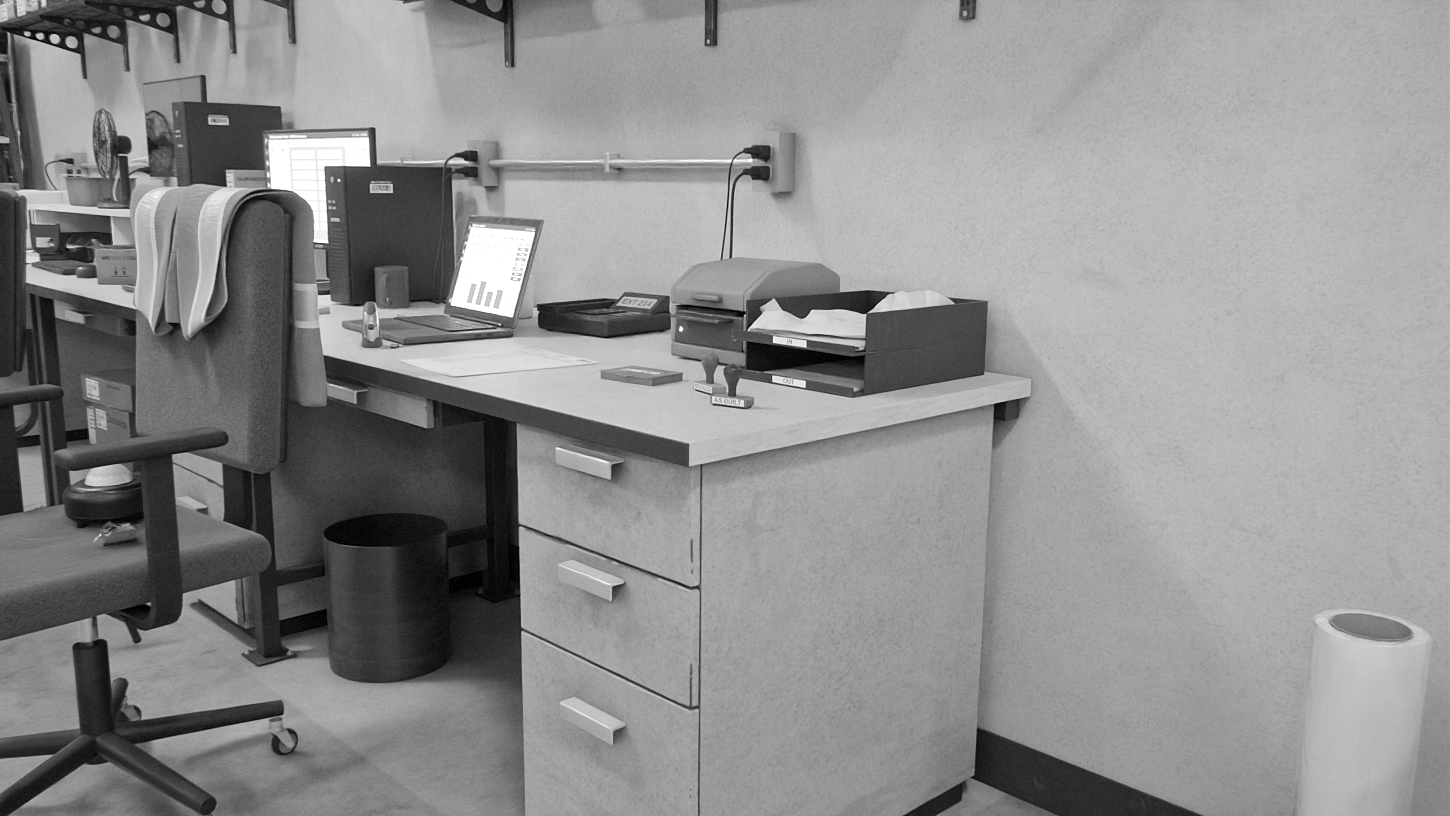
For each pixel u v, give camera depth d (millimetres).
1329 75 1589
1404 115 1531
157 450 1703
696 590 1538
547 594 1772
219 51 4163
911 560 1857
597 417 1601
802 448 1642
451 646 2738
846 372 1973
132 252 3434
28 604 1672
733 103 2393
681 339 2123
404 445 2922
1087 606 1949
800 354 2049
